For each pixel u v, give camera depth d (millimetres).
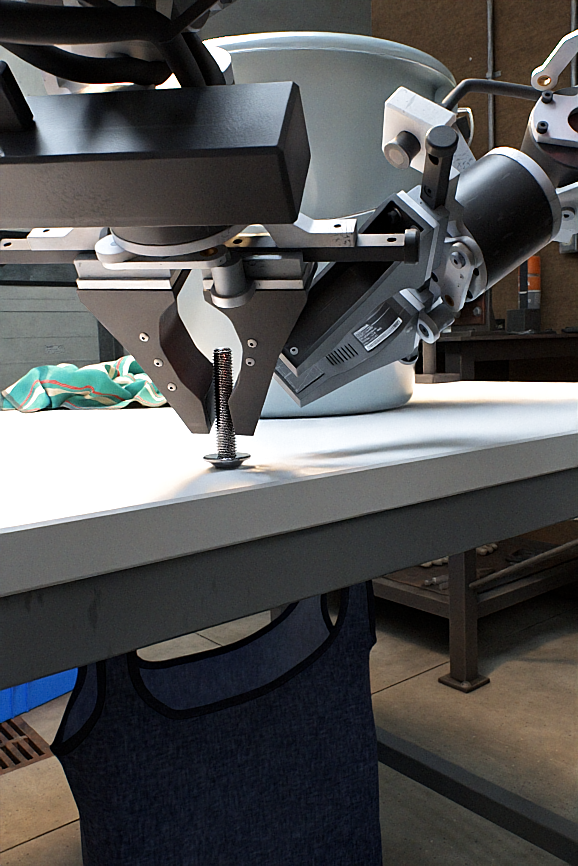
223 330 600
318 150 563
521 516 450
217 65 250
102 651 287
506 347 1930
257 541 329
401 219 344
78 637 280
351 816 1117
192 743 997
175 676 1157
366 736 1126
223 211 217
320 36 533
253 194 210
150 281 310
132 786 957
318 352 351
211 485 318
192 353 356
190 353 355
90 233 309
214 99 213
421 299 398
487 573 2095
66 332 4280
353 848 1122
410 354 460
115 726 952
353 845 1122
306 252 297
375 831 1143
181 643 2258
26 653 268
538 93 444
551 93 394
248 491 312
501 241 373
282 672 1235
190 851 993
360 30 4691
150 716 968
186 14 190
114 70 223
